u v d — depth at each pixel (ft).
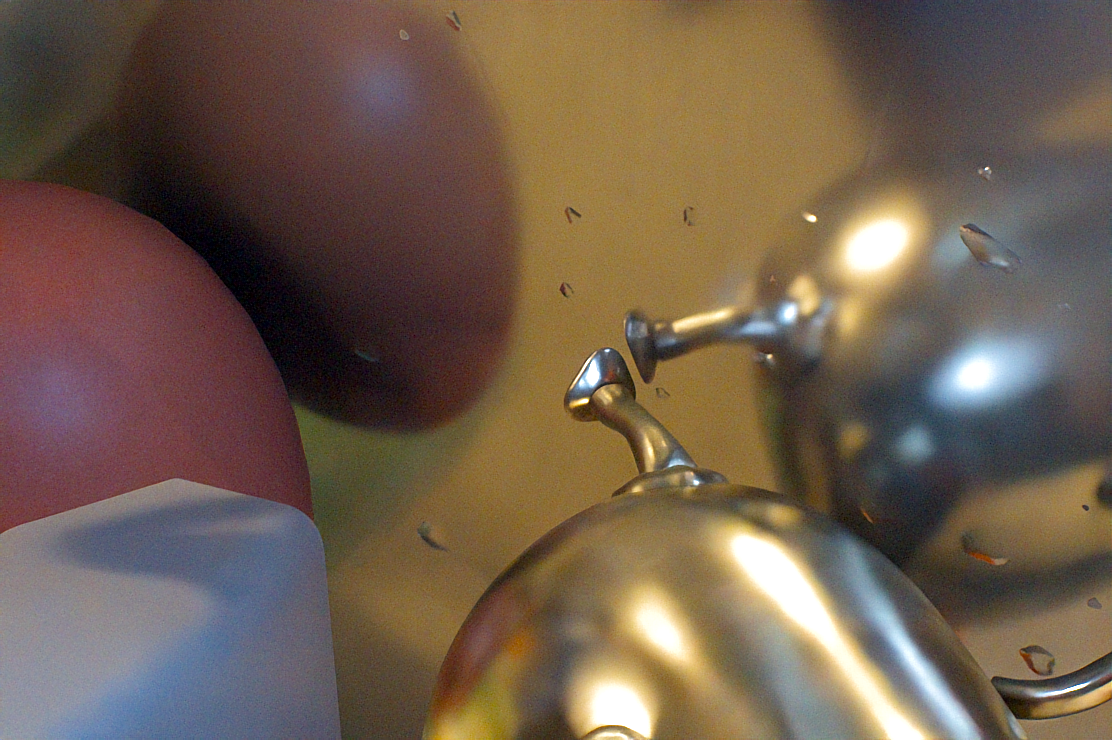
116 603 0.537
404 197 0.843
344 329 0.930
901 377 0.747
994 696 0.695
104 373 0.836
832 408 0.779
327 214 0.881
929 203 0.686
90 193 0.908
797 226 0.728
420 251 0.861
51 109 0.949
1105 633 0.774
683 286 0.782
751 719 0.652
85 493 0.836
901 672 0.669
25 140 0.979
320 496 1.038
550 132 0.769
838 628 0.681
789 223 0.729
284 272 0.928
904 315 0.726
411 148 0.821
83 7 0.884
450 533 0.991
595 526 0.739
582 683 0.686
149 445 0.845
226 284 0.961
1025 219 0.668
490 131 0.787
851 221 0.711
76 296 0.841
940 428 0.753
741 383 0.799
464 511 0.971
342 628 1.117
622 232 0.782
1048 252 0.671
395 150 0.827
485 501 0.956
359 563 1.060
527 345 0.861
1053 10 0.611
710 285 0.773
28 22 0.915
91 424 0.832
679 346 0.806
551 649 0.701
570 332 0.839
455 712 0.727
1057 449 0.726
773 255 0.744
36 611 0.528
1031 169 0.653
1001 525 0.768
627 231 0.780
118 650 0.506
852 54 0.664
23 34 0.923
